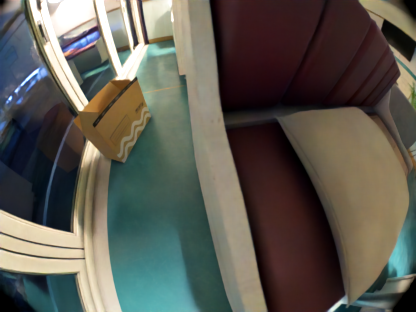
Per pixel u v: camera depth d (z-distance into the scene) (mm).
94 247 464
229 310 330
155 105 1043
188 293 389
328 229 158
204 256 495
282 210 190
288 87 273
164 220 586
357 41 116
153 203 631
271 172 228
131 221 572
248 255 128
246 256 127
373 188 92
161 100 1078
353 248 83
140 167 741
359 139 130
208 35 138
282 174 225
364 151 120
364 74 197
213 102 178
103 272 394
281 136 274
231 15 121
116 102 592
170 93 1131
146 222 575
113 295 327
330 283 95
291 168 231
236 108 290
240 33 143
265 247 161
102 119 527
